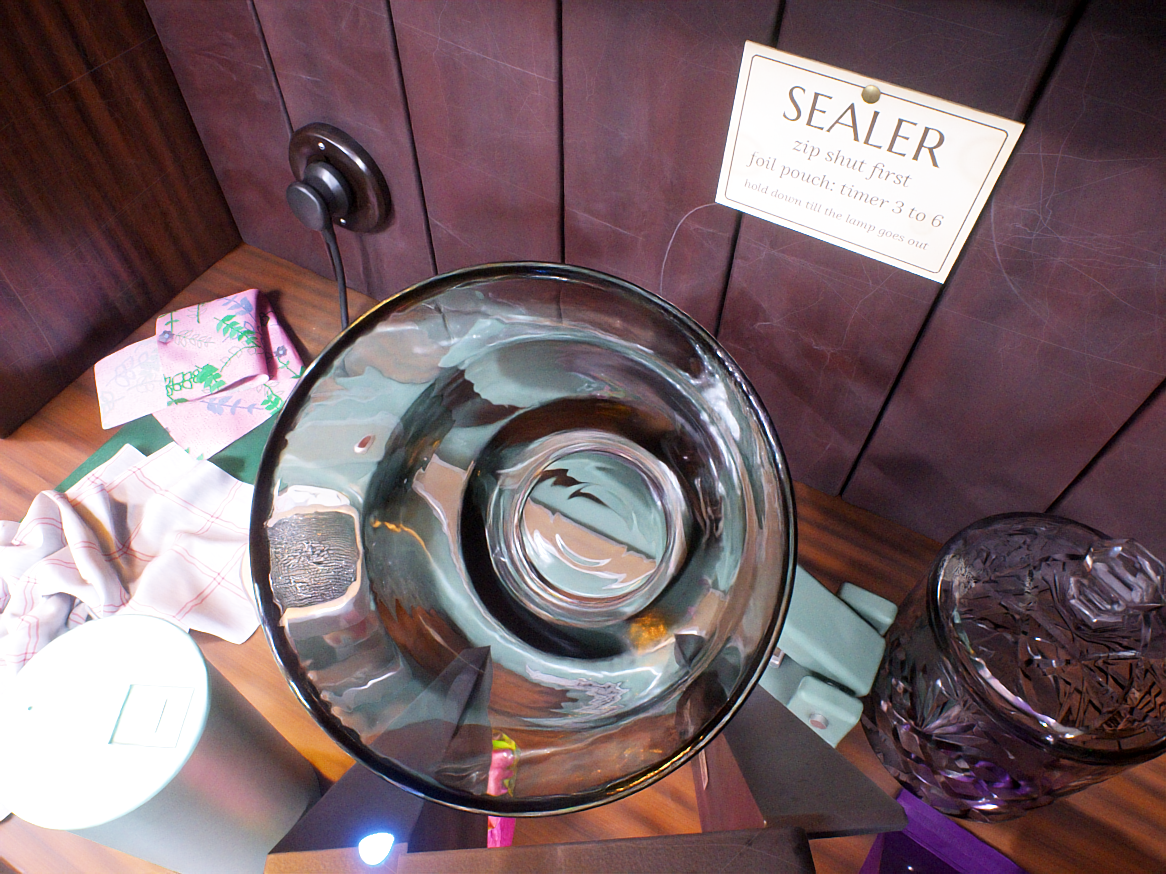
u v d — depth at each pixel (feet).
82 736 0.942
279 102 1.768
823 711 1.204
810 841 1.397
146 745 0.937
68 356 1.947
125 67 1.778
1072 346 1.245
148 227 2.001
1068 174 1.066
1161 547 1.443
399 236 1.904
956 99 1.069
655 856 0.326
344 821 0.375
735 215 1.388
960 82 1.051
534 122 1.455
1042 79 1.077
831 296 1.408
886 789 1.448
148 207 1.978
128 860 1.371
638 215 1.493
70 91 1.692
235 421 1.905
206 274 2.221
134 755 0.930
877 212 1.241
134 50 1.781
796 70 1.143
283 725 1.508
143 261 2.029
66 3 1.612
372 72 1.562
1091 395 1.291
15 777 0.914
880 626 1.295
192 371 1.957
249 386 1.958
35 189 1.711
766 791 0.374
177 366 1.965
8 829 1.397
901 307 1.352
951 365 1.386
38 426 1.912
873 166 1.190
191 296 2.171
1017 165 1.091
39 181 1.712
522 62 1.373
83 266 1.886
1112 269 1.128
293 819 1.292
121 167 1.869
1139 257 1.097
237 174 2.054
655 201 1.449
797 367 1.572
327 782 1.449
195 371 1.956
